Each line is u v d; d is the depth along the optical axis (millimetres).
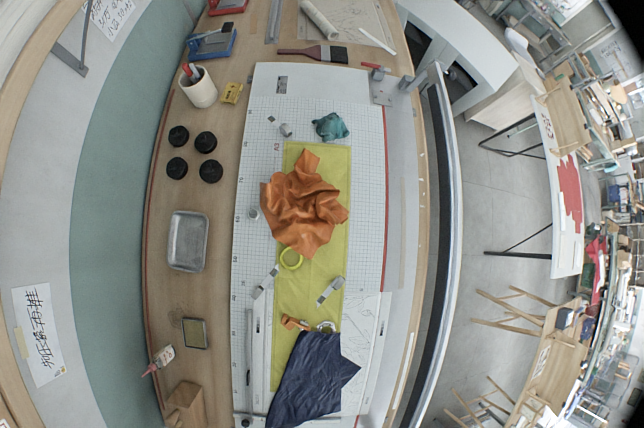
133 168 480
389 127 532
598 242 838
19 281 161
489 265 1382
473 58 700
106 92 317
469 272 1380
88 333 314
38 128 175
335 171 526
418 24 775
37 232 208
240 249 519
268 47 561
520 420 554
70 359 244
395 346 511
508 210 1400
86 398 248
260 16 568
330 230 505
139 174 510
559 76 513
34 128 167
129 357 443
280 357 509
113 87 333
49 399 151
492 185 1407
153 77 467
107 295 397
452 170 367
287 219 479
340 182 525
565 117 509
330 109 533
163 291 533
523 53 748
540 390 516
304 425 500
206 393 521
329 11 569
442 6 647
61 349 228
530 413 477
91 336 322
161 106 548
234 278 517
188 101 553
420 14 713
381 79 530
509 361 1343
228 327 530
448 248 363
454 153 359
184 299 532
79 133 278
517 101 905
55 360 203
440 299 367
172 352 506
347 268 518
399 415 1334
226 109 552
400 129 532
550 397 406
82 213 321
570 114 458
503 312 1366
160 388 520
